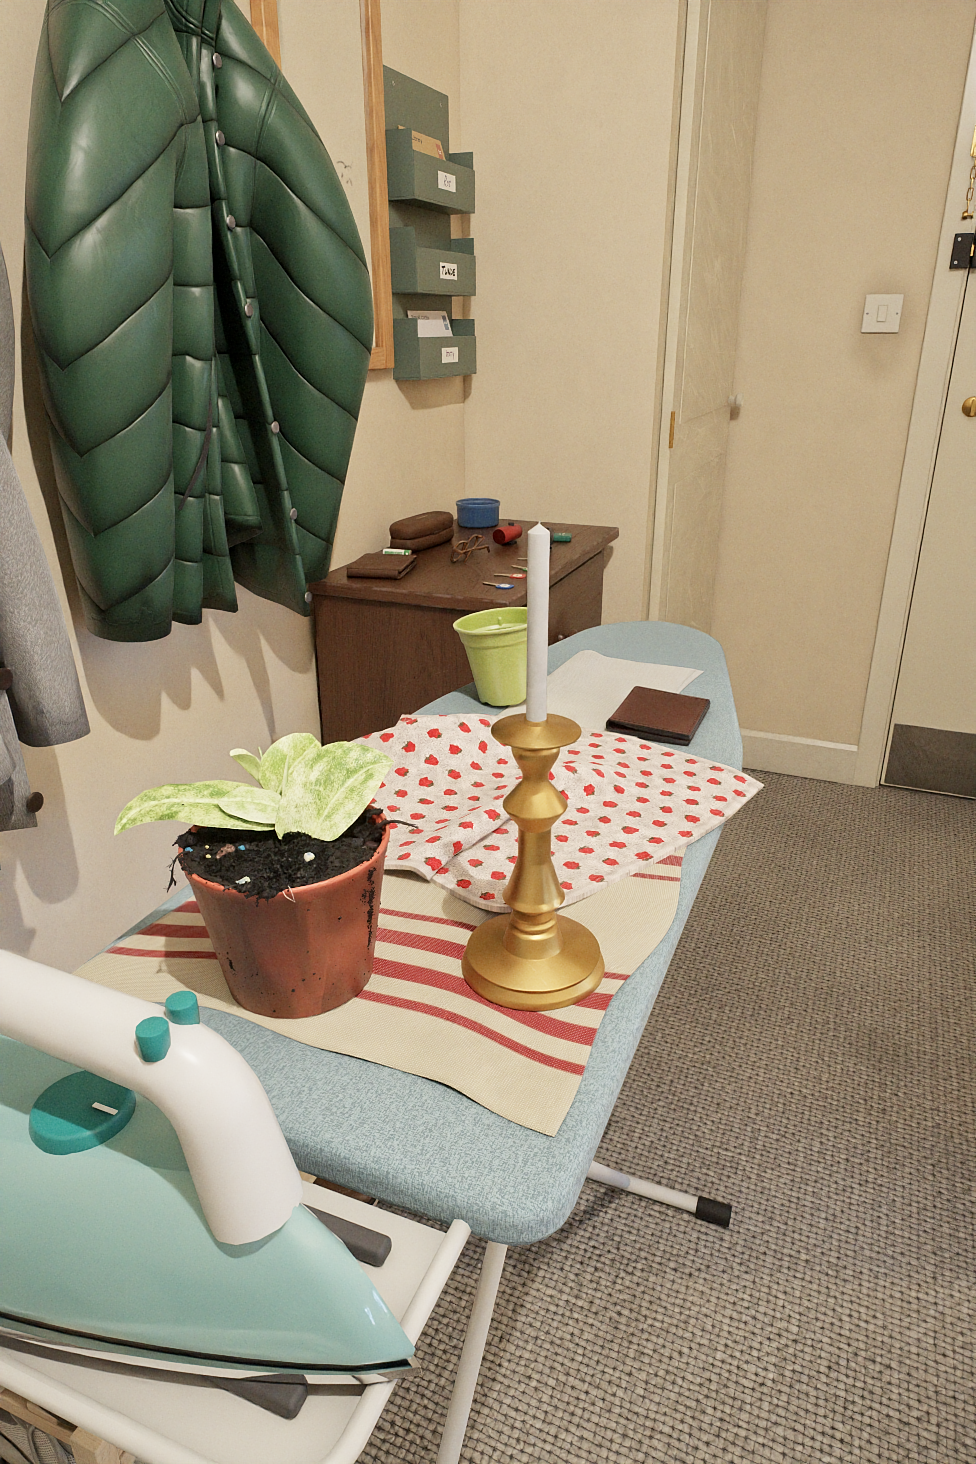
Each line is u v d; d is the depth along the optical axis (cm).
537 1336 125.5
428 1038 53.1
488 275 186.7
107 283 84.5
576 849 71.4
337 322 112.2
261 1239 36.2
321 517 124.8
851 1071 169.7
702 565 243.4
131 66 84.3
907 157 218.9
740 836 247.9
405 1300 41.2
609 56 165.3
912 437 237.4
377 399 165.5
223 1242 36.3
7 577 82.2
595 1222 141.4
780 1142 155.0
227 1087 34.8
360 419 161.3
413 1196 44.6
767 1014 183.8
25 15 93.1
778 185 230.7
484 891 66.1
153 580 100.6
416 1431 114.8
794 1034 178.6
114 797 120.2
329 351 113.5
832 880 228.0
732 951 202.4
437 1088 49.7
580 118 170.5
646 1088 166.1
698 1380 120.1
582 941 58.9
